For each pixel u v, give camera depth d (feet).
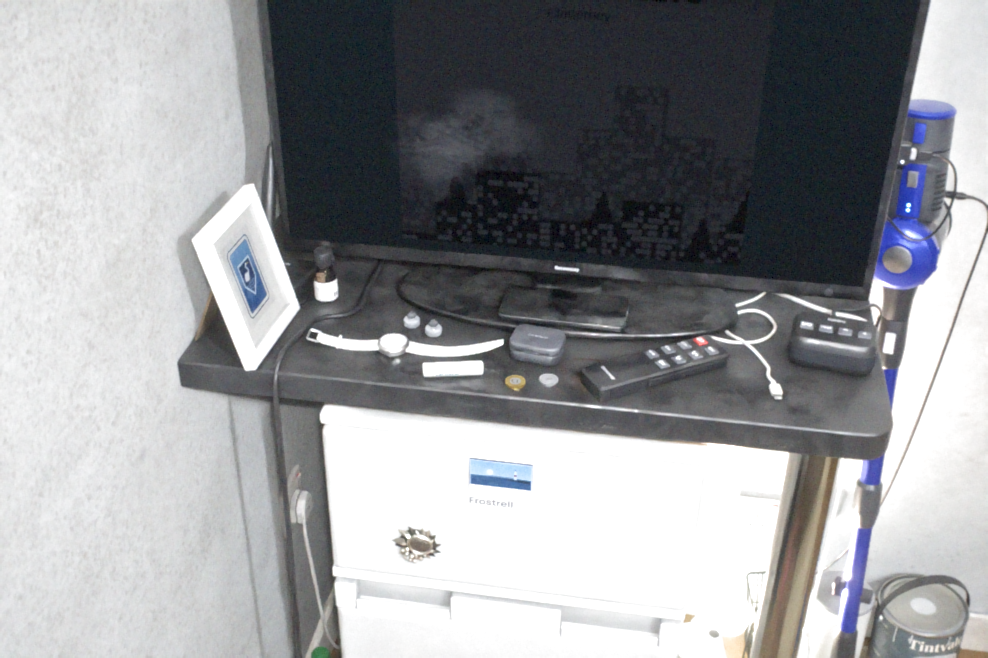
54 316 3.553
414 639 5.318
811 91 4.197
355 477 4.845
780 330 4.731
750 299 4.909
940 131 5.097
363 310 4.822
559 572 4.947
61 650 3.805
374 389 4.413
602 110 4.364
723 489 6.980
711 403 4.310
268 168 4.759
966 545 6.912
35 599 3.604
